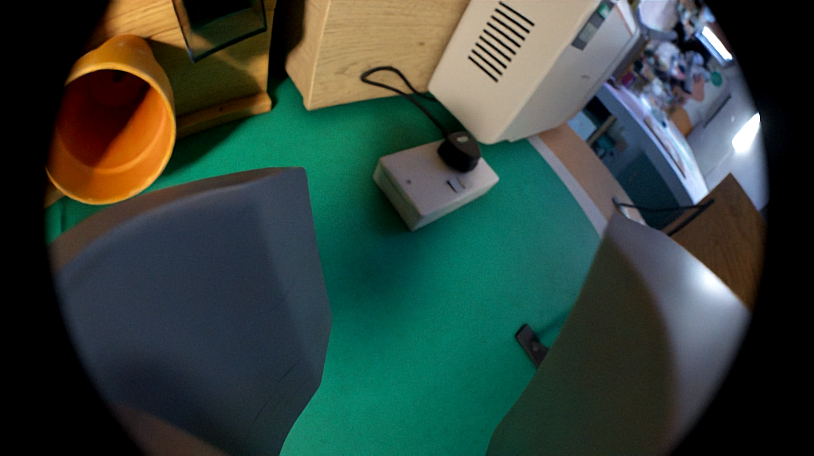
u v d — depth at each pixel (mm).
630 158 2518
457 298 294
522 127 405
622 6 233
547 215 428
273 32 382
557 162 541
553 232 411
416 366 240
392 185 317
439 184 326
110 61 85
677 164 1508
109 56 85
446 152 344
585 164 600
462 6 327
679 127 6834
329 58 295
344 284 262
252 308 51
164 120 178
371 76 362
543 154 534
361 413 199
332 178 325
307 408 187
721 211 291
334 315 243
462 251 331
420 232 325
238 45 253
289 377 64
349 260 278
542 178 482
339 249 280
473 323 284
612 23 264
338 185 322
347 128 378
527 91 316
